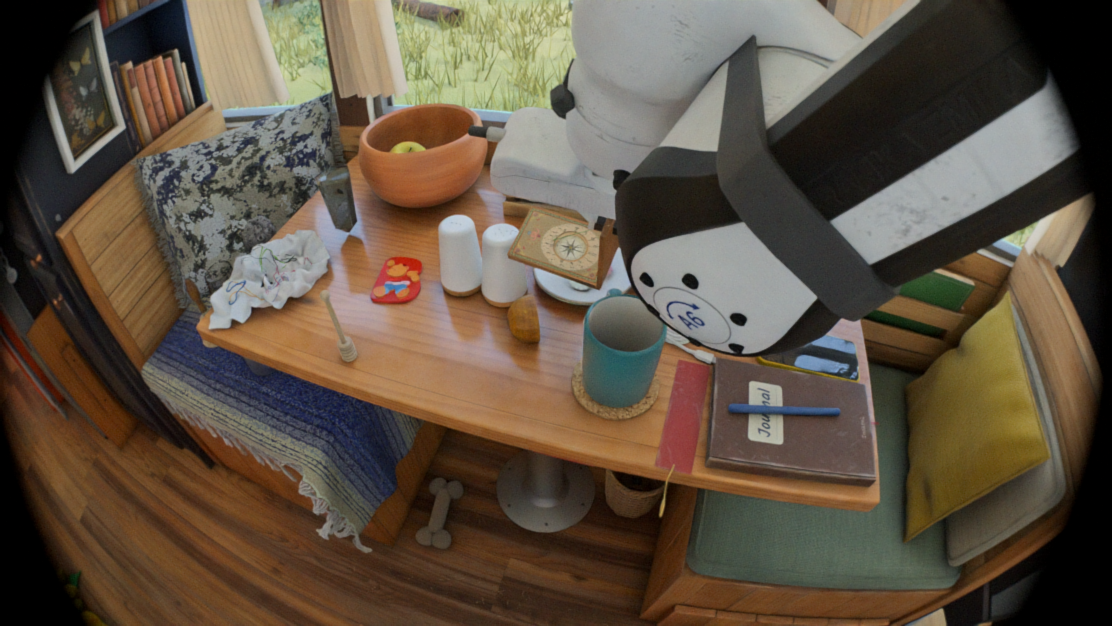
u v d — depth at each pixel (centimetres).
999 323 60.8
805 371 58.2
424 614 101.3
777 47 18.1
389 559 110.7
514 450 134.0
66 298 68.8
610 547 114.9
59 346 92.4
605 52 21.3
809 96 10.9
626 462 51.7
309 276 68.1
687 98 22.9
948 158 8.2
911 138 8.6
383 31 73.1
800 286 14.6
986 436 53.2
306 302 67.0
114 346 83.3
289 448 77.7
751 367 57.6
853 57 9.3
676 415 55.2
